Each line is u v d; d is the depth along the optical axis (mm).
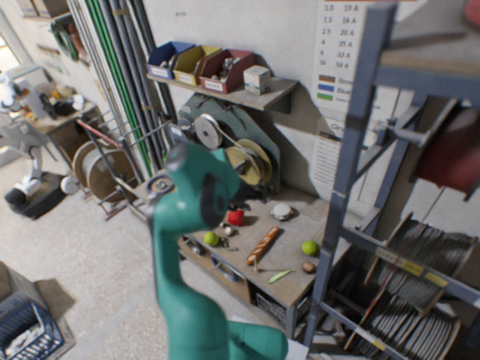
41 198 3098
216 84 1144
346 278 1482
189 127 1632
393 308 1164
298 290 1124
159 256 564
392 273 860
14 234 3041
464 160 568
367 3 789
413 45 440
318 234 1283
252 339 801
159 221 569
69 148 3559
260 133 1284
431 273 642
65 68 3022
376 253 730
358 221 1289
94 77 2591
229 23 1166
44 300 2381
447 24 467
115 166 2817
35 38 3121
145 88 1752
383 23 417
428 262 804
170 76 1342
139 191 1743
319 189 1391
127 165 2907
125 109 2061
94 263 2550
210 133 1419
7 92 2384
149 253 2504
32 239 2931
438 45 424
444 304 1274
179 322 470
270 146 1290
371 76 473
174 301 497
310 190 1443
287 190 1507
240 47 1201
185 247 2096
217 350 456
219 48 1250
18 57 3718
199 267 2110
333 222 770
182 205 532
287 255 1240
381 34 427
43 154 4147
